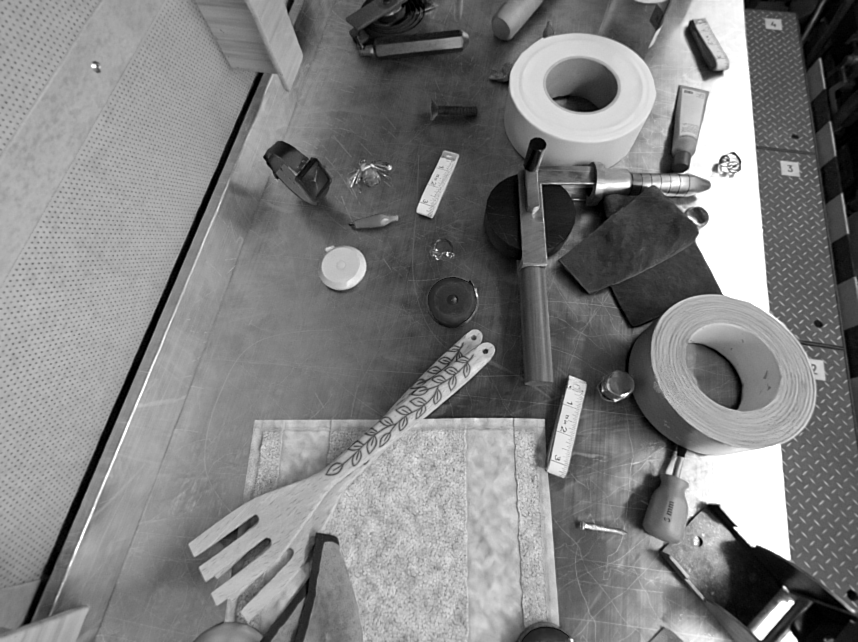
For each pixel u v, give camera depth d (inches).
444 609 13.60
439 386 14.84
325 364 16.62
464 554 14.11
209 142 17.24
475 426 15.50
